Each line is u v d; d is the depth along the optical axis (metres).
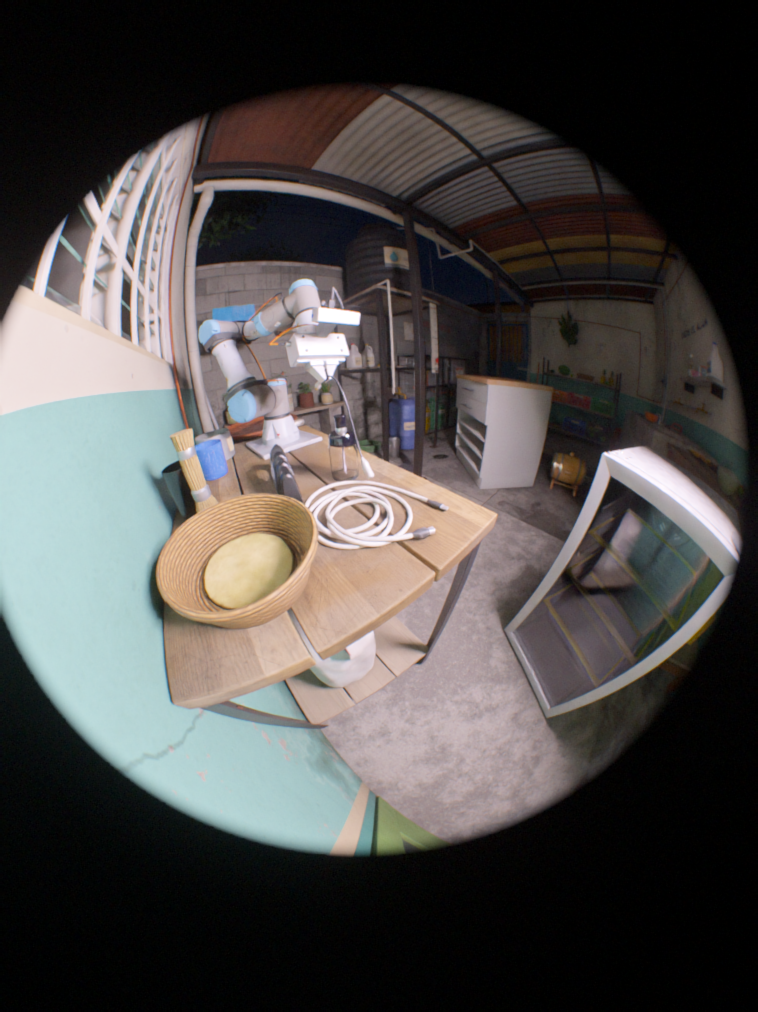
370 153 0.417
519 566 1.005
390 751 0.334
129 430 0.243
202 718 0.100
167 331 0.591
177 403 0.659
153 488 0.306
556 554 1.001
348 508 0.376
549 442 2.738
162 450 0.408
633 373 1.620
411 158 0.444
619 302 1.281
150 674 0.087
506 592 0.881
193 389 1.214
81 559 0.078
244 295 1.610
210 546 0.274
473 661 0.615
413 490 0.414
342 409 2.694
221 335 0.455
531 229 0.918
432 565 0.254
